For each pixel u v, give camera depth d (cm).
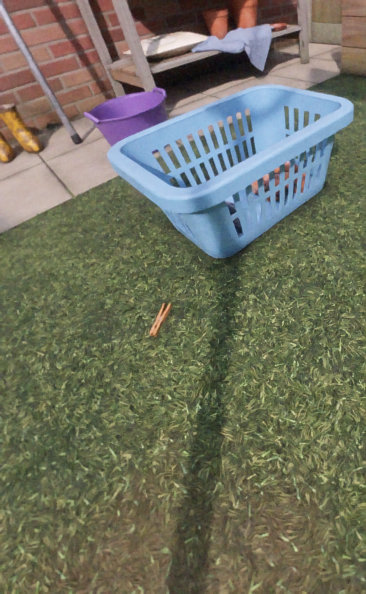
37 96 150.3
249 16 190.4
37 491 42.0
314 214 84.3
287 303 63.5
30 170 123.7
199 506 39.8
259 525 37.8
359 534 36.3
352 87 160.7
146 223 88.4
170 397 51.2
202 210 59.6
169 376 54.0
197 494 40.8
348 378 51.0
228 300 65.4
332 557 34.9
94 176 113.4
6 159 131.1
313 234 78.4
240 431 46.5
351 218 81.7
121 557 36.1
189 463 43.7
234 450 44.6
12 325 65.2
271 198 73.9
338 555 35.0
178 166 112.6
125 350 58.6
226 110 89.1
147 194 58.2
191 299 66.5
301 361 54.0
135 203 96.9
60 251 82.7
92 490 41.8
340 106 77.8
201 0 188.9
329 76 179.1
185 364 55.5
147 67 135.4
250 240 76.9
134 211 93.6
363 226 78.9
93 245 83.3
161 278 71.9
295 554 35.4
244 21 191.9
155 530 38.1
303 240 77.1
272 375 52.5
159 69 141.0
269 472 42.1
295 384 51.1
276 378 52.2
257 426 46.8
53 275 75.9
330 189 92.5
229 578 34.2
